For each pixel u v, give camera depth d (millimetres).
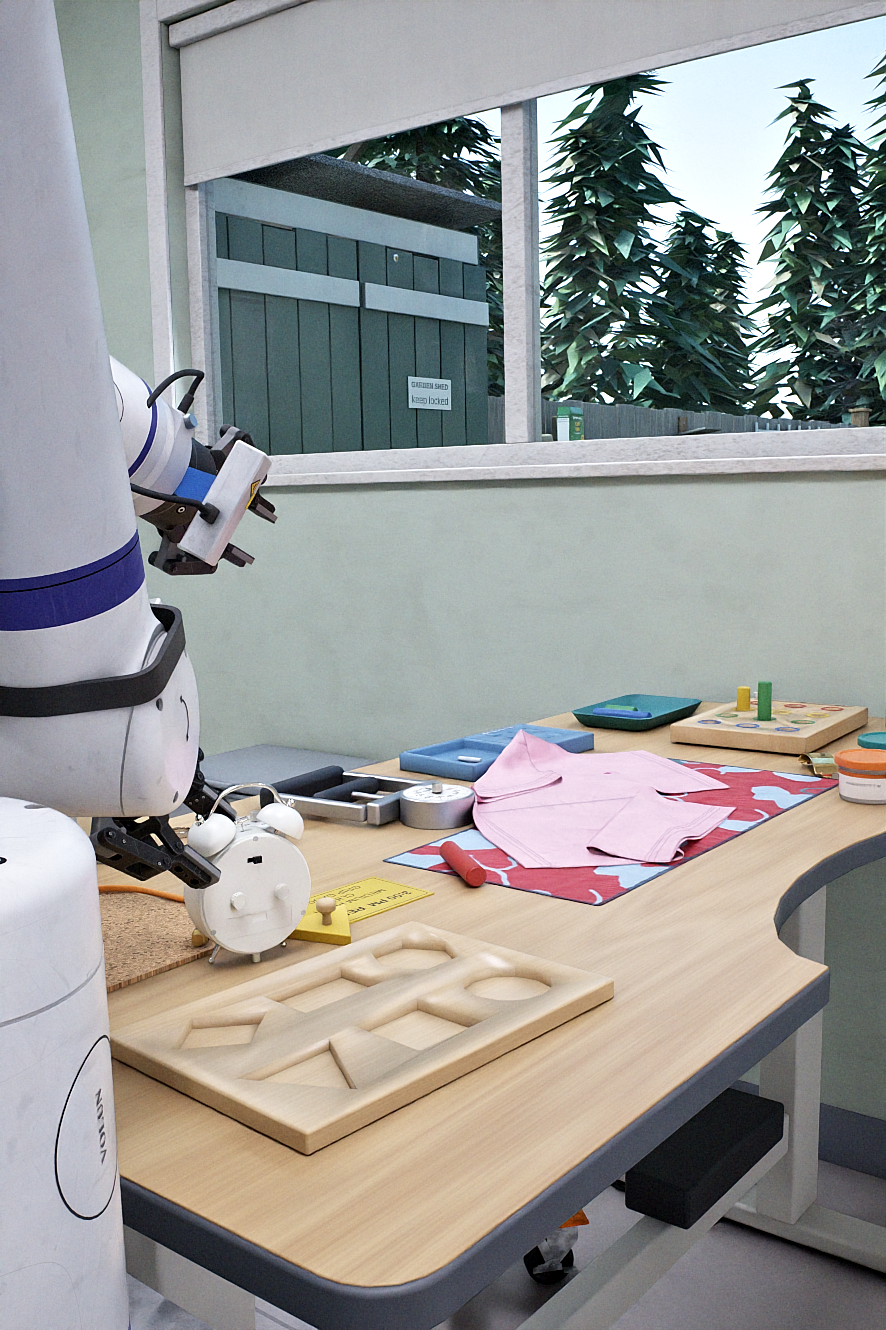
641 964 930
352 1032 789
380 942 948
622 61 2121
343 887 1124
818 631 1993
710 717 1774
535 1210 622
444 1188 633
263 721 2813
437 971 887
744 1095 1748
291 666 2737
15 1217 348
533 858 1195
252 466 929
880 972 1994
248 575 2787
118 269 2942
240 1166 658
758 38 1966
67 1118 366
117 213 2922
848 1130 2054
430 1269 566
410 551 2492
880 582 1923
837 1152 2070
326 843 1273
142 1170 655
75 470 582
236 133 2701
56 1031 360
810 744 1636
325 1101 698
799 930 1765
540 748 1617
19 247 529
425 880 1145
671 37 2061
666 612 2157
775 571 2026
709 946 963
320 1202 622
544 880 1134
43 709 623
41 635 607
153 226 2833
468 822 1332
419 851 1235
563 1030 818
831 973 2046
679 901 1070
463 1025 814
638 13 2092
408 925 984
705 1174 1548
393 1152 669
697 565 2111
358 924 1031
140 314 2911
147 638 648
